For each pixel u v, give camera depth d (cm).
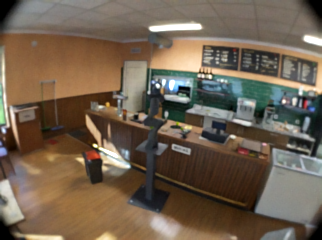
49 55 359.7
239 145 233.6
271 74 349.0
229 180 222.8
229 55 393.8
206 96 453.6
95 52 483.0
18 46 280.2
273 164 190.5
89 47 459.3
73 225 174.9
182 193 264.6
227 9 201.5
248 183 208.3
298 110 330.8
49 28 311.2
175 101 506.3
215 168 231.1
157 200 243.5
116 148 332.8
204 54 427.2
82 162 324.5
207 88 447.4
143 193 256.7
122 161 337.7
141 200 240.5
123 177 294.7
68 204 208.6
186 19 281.0
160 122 210.1
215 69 425.0
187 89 698.4
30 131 312.4
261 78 367.8
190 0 191.6
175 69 484.9
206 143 235.1
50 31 336.3
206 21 277.1
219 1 179.7
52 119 409.6
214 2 186.0
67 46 397.1
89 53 465.5
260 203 204.3
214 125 238.1
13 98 302.1
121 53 576.2
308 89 307.2
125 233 179.3
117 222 194.9
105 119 332.8
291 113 342.2
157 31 400.9
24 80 318.1
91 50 468.5
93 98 520.2
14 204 103.5
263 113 381.7
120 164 335.8
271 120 357.6
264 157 191.0
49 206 194.5
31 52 314.6
